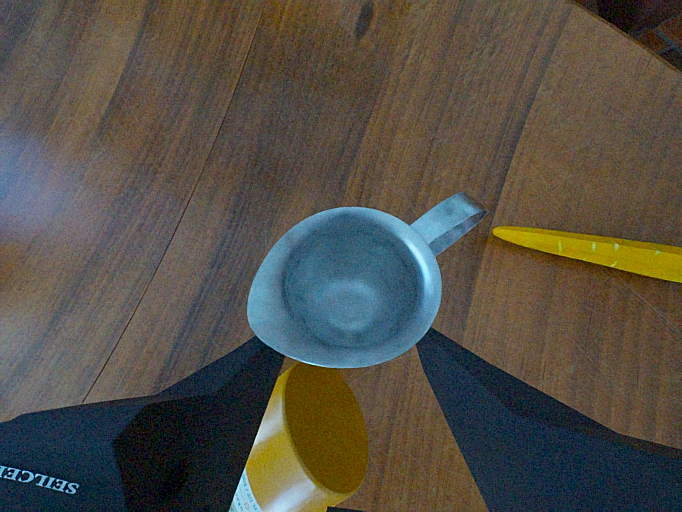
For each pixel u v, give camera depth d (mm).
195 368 288
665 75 284
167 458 56
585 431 51
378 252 156
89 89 387
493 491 73
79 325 317
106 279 326
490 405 68
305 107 338
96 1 412
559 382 242
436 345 92
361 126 321
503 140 292
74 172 363
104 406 51
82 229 344
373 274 177
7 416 306
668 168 267
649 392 236
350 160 314
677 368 237
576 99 291
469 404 77
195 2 392
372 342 159
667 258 226
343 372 266
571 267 259
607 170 273
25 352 319
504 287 262
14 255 347
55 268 337
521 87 302
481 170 289
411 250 114
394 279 163
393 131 313
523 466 61
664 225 258
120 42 396
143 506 51
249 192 324
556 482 54
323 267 177
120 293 319
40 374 311
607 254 233
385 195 298
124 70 386
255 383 89
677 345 240
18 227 355
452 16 331
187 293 308
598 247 234
